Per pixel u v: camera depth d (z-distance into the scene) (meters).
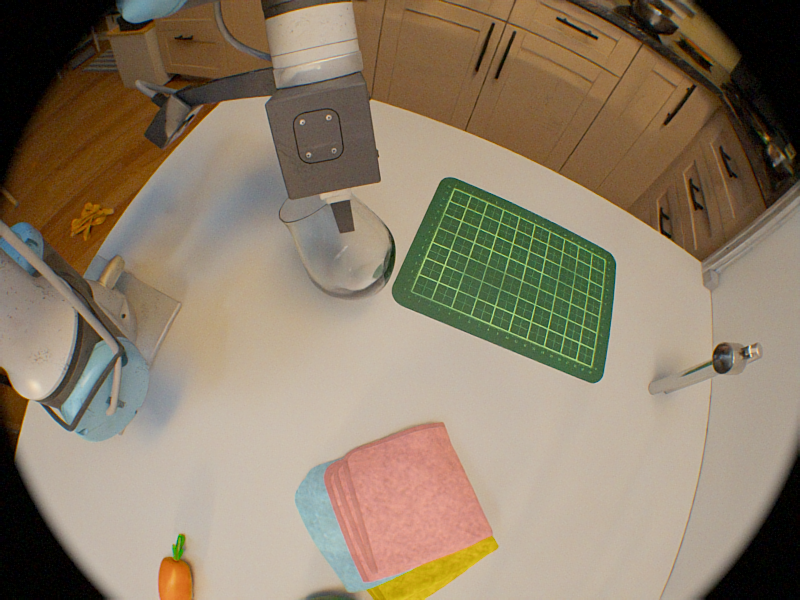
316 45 0.196
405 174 0.531
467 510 0.338
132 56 1.258
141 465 0.327
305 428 0.382
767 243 0.412
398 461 0.350
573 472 0.402
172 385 0.371
